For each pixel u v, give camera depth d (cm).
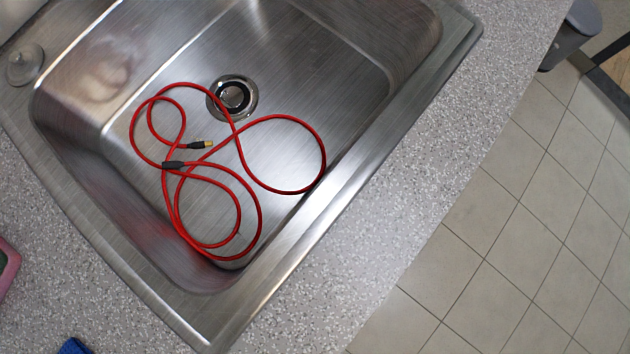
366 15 51.5
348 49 59.0
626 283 128.7
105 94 48.9
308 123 55.5
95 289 32.1
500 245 128.8
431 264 125.5
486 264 126.8
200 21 56.4
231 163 53.3
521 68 41.3
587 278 128.1
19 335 30.0
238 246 50.7
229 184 52.6
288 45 58.4
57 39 37.8
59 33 38.0
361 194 36.2
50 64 36.9
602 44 131.2
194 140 53.7
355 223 35.5
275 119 55.3
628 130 146.7
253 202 52.3
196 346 31.4
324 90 57.0
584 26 112.4
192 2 51.5
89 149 47.9
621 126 146.7
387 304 121.4
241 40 58.1
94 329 31.1
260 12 59.7
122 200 41.8
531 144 139.4
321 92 56.9
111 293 32.2
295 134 55.0
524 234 130.5
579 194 136.2
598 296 126.6
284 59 57.8
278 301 33.3
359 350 117.2
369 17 51.4
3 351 29.4
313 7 58.1
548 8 44.5
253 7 59.8
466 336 120.3
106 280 32.4
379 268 34.7
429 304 122.3
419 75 39.5
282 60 57.7
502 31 42.4
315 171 53.9
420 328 120.2
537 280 126.7
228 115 54.1
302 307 33.4
